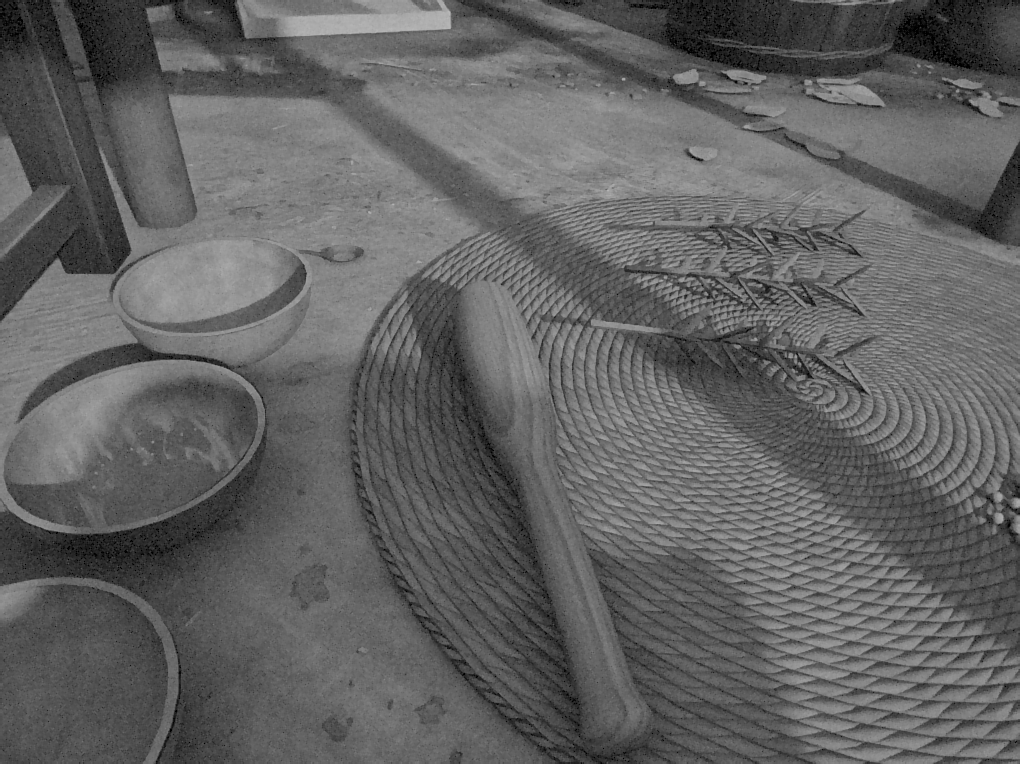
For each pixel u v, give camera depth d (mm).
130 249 812
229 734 411
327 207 927
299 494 552
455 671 447
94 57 739
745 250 863
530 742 415
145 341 597
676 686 434
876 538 529
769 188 1033
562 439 596
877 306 778
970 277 836
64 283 764
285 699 428
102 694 410
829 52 1444
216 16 1642
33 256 649
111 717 404
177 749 404
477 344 596
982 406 653
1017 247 924
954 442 614
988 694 438
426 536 513
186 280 703
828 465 586
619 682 394
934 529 538
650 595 483
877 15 1415
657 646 454
